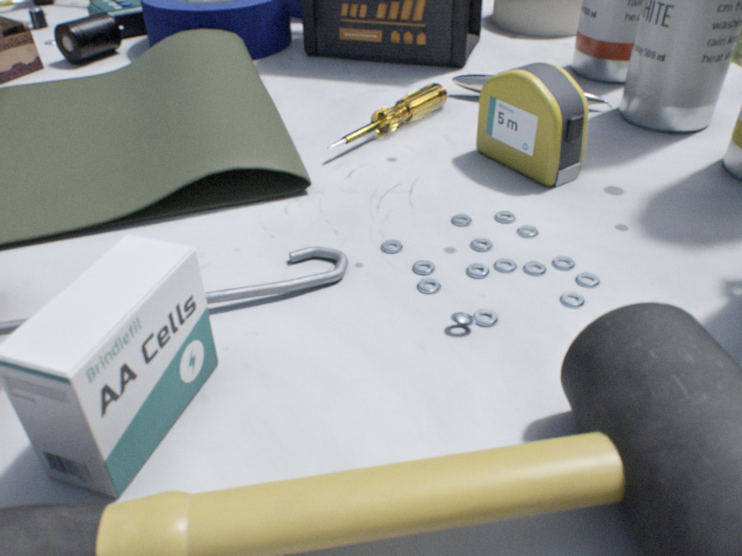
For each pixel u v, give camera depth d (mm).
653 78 463
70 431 219
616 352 225
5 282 344
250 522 199
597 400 223
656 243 367
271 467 249
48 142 464
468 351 299
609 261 354
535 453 211
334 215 394
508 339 305
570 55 618
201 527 199
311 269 351
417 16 571
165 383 253
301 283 330
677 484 186
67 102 522
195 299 262
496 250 363
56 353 208
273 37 618
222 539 197
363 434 262
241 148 406
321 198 410
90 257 362
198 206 400
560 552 221
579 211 395
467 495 202
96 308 225
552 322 314
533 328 311
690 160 446
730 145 427
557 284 338
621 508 212
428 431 263
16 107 515
